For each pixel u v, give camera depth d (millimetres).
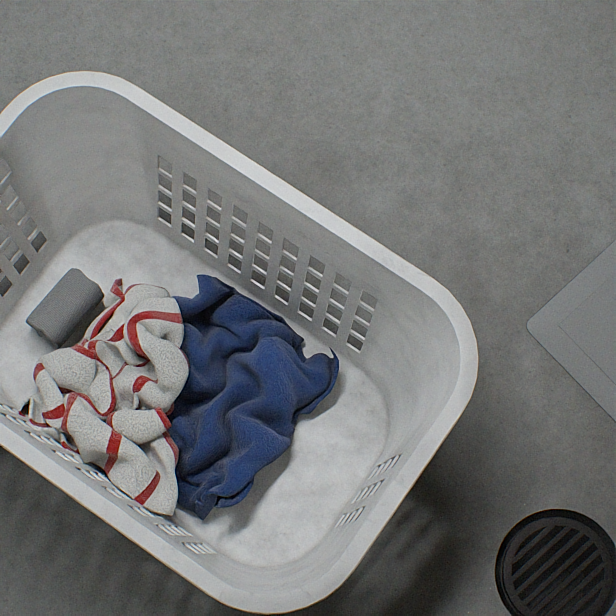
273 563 1645
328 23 1847
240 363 1668
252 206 1543
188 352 1663
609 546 1683
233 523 1658
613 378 1706
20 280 1708
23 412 1663
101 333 1651
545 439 1693
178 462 1654
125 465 1579
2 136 1508
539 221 1772
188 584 1641
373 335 1618
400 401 1647
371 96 1818
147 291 1689
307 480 1673
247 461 1618
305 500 1666
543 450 1690
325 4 1855
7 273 1672
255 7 1853
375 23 1848
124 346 1633
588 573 1733
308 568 1508
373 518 1395
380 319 1574
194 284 1740
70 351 1646
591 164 1794
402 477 1407
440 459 1686
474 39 1843
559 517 1668
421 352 1550
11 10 1850
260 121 1806
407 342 1570
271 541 1652
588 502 1672
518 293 1745
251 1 1855
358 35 1842
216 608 1633
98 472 1600
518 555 1655
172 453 1600
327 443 1686
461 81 1825
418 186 1783
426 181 1785
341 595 1639
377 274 1492
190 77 1823
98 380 1632
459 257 1757
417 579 1645
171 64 1828
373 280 1509
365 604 1636
